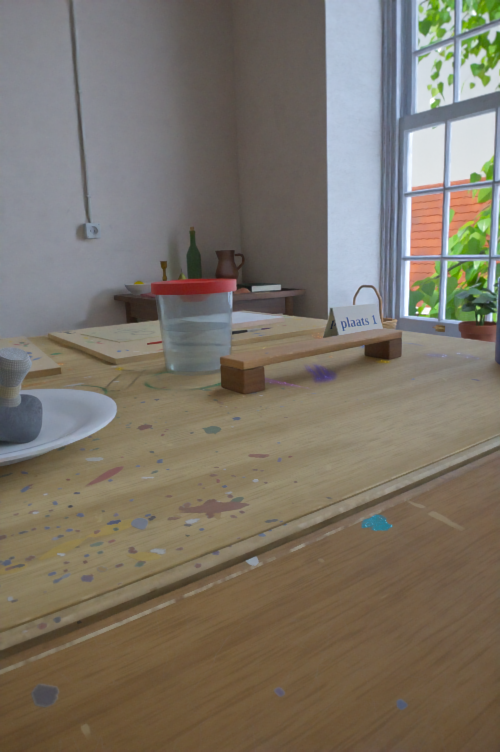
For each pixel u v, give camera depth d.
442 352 0.595
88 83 2.187
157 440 0.338
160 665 0.148
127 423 0.376
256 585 0.185
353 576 0.188
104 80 2.223
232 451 0.315
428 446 0.311
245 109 2.549
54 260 2.245
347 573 0.190
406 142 2.254
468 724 0.124
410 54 2.199
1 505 0.252
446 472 0.284
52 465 0.301
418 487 0.258
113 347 0.661
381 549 0.204
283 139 2.345
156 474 0.285
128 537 0.220
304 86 2.173
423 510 0.234
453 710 0.129
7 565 0.201
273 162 2.433
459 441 0.317
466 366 0.519
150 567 0.198
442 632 0.157
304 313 2.423
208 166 2.586
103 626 0.166
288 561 0.199
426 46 2.141
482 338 1.796
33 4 2.005
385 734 0.123
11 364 0.305
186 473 0.285
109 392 0.466
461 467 0.279
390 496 0.258
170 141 2.448
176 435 0.347
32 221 2.164
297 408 0.398
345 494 0.253
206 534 0.221
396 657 0.148
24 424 0.322
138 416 0.392
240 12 2.453
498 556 0.195
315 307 2.350
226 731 0.126
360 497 0.250
